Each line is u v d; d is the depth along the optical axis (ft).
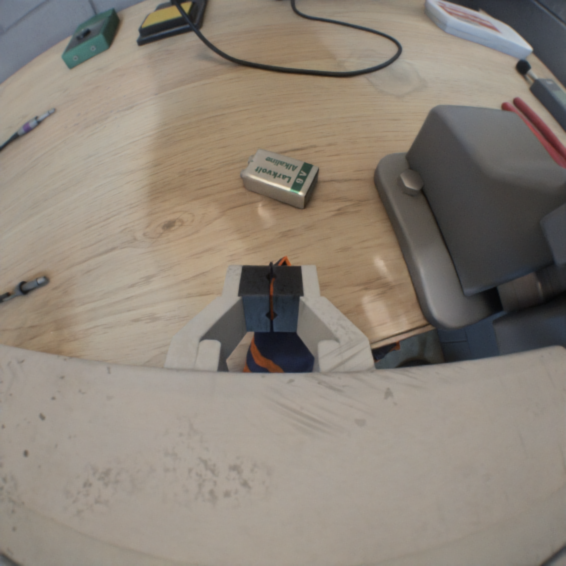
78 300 0.552
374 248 0.560
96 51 0.805
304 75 0.694
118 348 0.525
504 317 0.389
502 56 0.791
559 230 0.195
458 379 0.167
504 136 0.353
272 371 0.433
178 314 0.539
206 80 0.703
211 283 0.552
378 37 0.764
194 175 0.613
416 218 0.523
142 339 0.529
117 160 0.640
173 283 0.554
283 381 0.173
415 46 0.755
